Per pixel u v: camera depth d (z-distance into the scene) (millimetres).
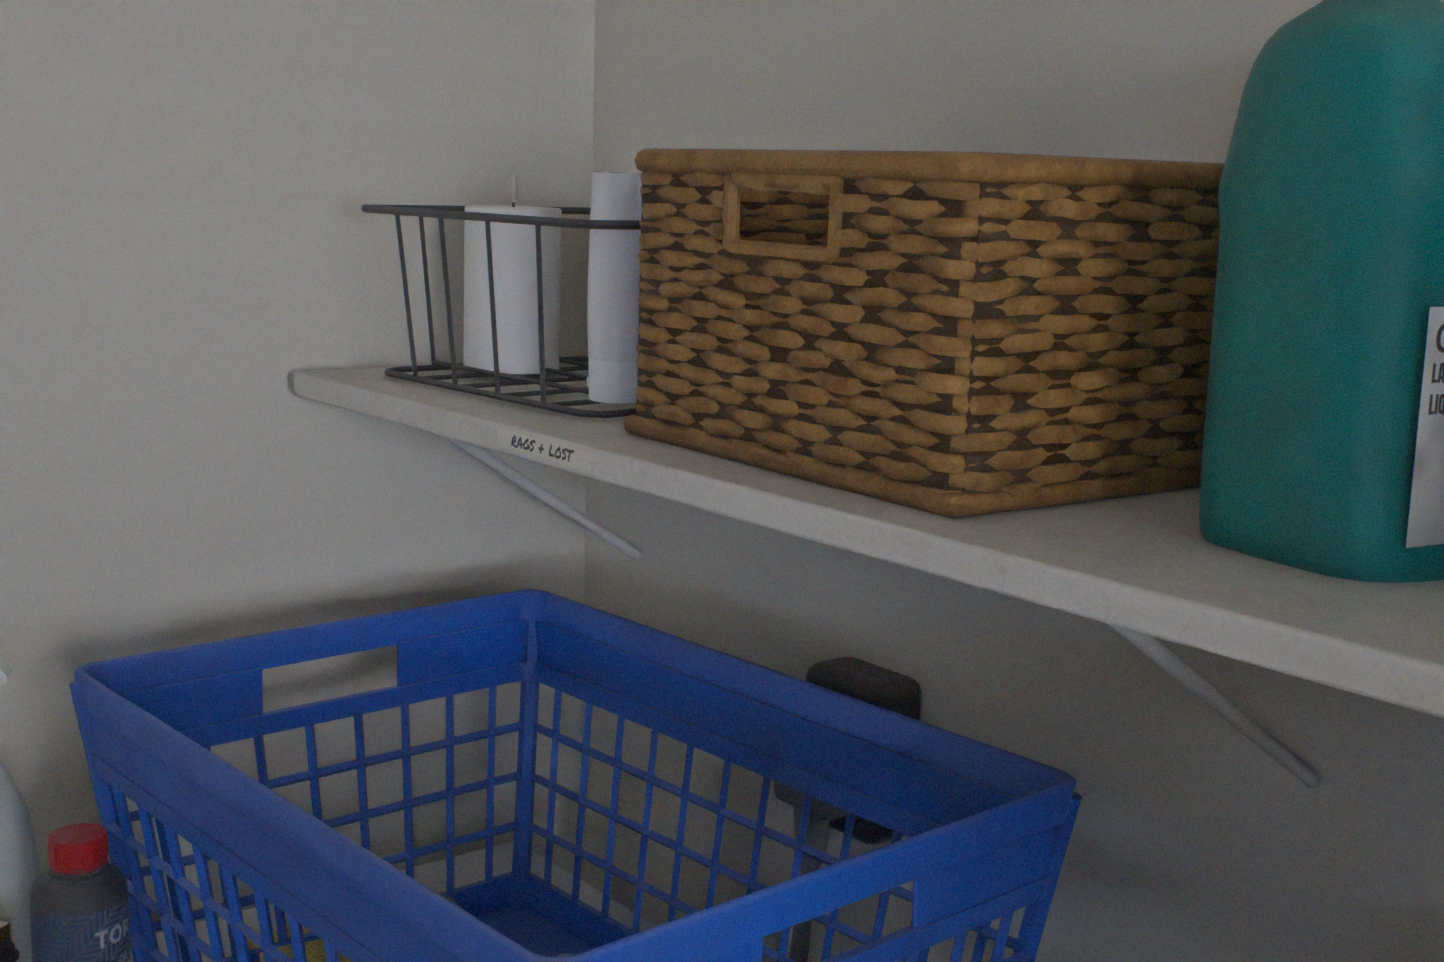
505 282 1265
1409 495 701
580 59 1464
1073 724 1102
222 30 1263
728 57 1328
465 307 1291
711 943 771
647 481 946
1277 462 728
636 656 1242
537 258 1098
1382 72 680
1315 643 622
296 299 1331
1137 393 870
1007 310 812
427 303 1310
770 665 1344
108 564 1268
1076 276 834
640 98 1424
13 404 1208
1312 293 707
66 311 1221
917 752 1040
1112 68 1038
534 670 1333
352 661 1410
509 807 1533
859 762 1074
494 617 1318
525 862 1329
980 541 763
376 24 1340
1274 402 728
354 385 1231
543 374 1119
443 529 1447
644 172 1010
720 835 1171
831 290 876
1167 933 1055
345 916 855
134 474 1270
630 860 1523
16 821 1113
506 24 1413
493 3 1403
